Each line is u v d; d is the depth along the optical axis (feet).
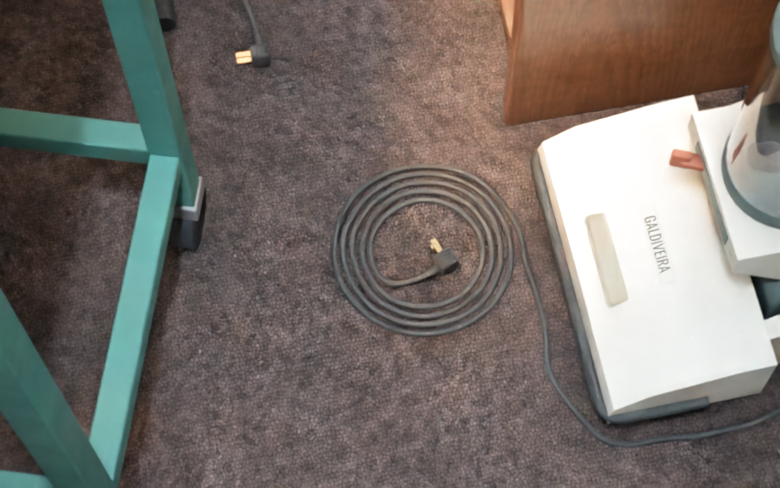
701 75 5.935
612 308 5.503
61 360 5.661
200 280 5.779
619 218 5.593
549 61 5.631
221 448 5.538
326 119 6.030
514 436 5.555
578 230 5.642
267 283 5.774
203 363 5.657
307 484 5.489
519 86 5.752
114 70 6.111
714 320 5.402
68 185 5.924
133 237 5.110
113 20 4.500
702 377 5.343
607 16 5.430
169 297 5.753
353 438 5.552
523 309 5.736
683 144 5.647
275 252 5.821
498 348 5.679
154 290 5.080
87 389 5.620
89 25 6.187
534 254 5.818
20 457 5.525
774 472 5.506
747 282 5.438
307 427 5.567
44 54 6.138
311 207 5.890
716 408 5.594
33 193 5.912
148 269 5.067
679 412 5.482
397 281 5.739
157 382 5.630
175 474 5.502
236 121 6.027
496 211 5.864
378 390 5.619
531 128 6.016
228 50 6.145
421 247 5.829
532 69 5.659
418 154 5.974
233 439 5.550
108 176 5.939
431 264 5.803
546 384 5.628
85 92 6.075
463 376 5.639
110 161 5.963
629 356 5.428
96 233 5.850
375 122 6.026
